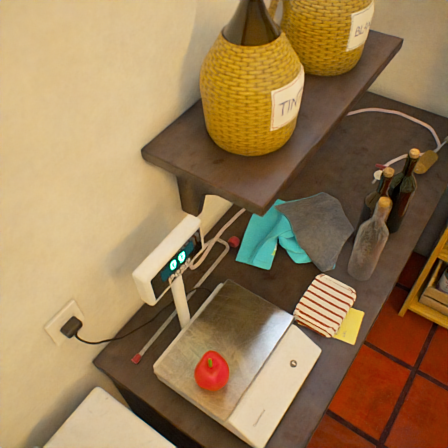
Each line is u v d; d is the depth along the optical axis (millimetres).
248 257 1332
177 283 968
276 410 1008
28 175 734
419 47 1587
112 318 1157
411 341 1970
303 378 1058
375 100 1780
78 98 752
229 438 1021
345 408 1807
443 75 1602
